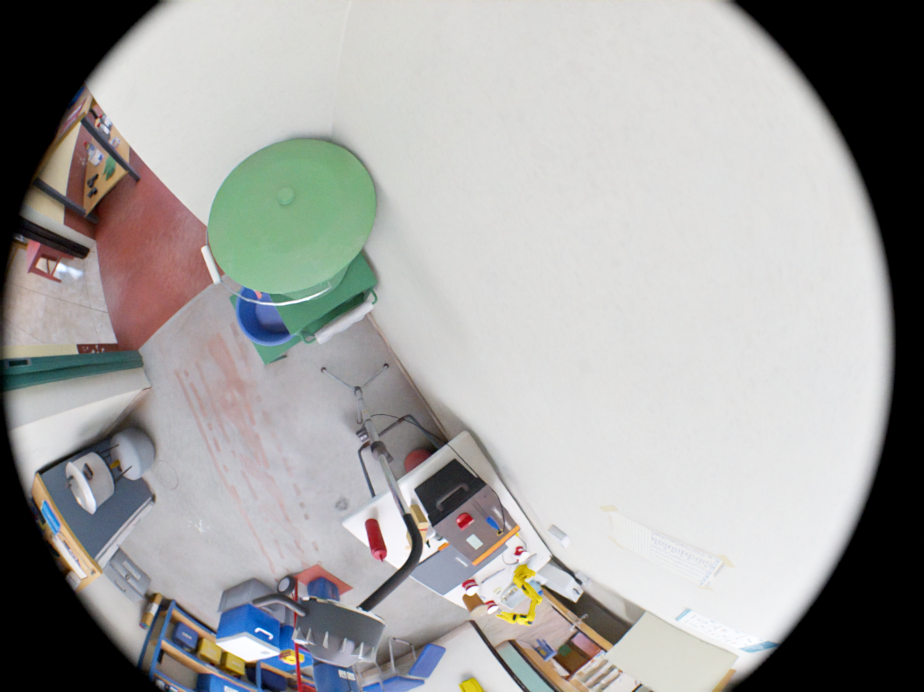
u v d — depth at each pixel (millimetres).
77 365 322
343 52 238
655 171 114
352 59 241
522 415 521
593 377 287
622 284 192
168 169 219
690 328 152
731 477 144
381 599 207
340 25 178
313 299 693
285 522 1247
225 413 1136
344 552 1392
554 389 373
